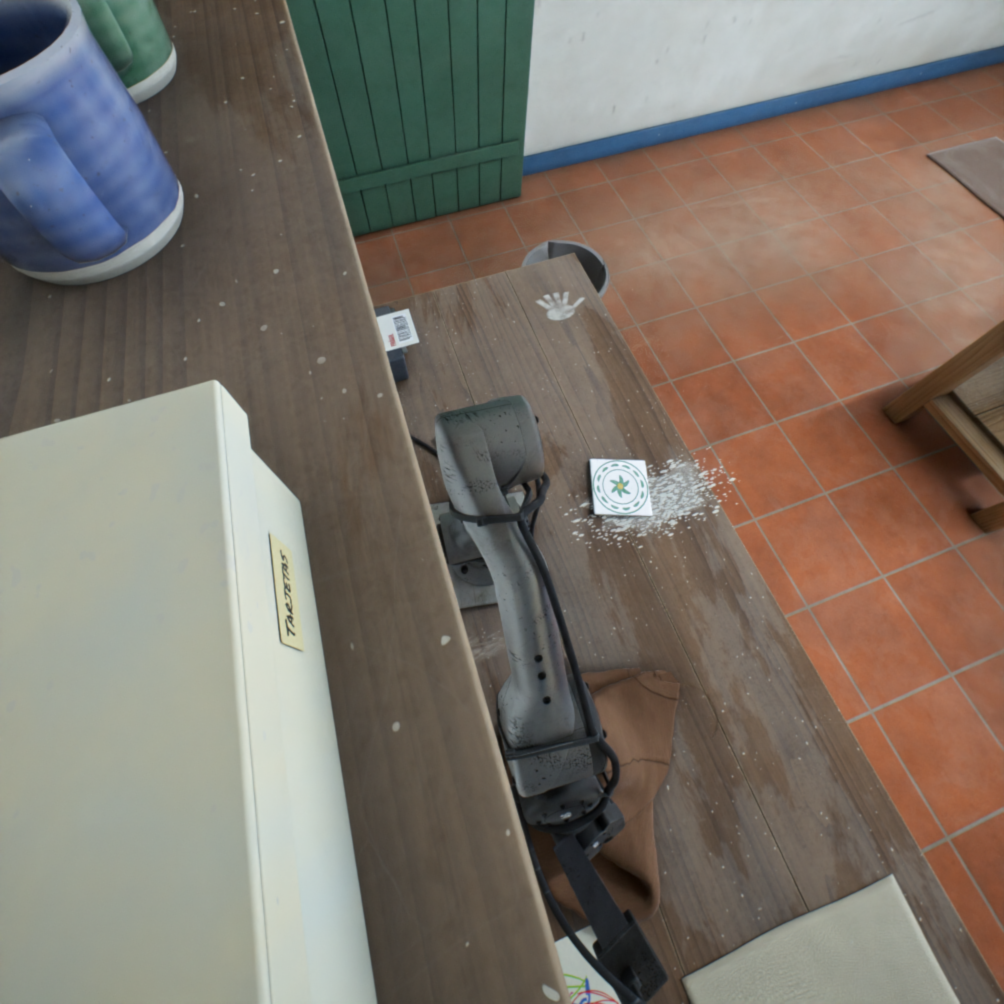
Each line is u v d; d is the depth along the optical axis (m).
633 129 2.492
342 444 0.180
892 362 1.920
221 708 0.082
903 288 2.100
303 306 0.211
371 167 2.034
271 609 0.115
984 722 1.352
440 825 0.127
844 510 1.641
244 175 0.254
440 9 1.659
